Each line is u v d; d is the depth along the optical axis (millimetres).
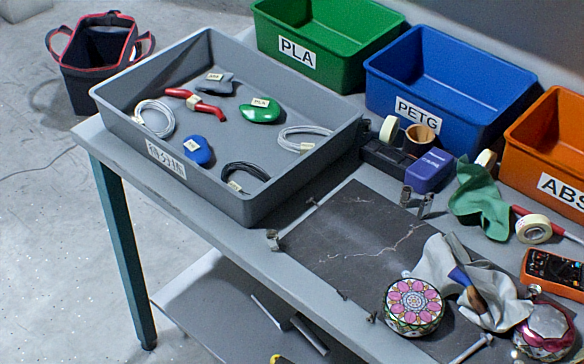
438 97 1394
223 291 1746
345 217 1158
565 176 1115
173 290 1745
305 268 1081
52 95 2642
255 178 1217
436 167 1191
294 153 1265
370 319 1006
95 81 2447
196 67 1425
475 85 1371
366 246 1114
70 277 2035
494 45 1322
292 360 1611
